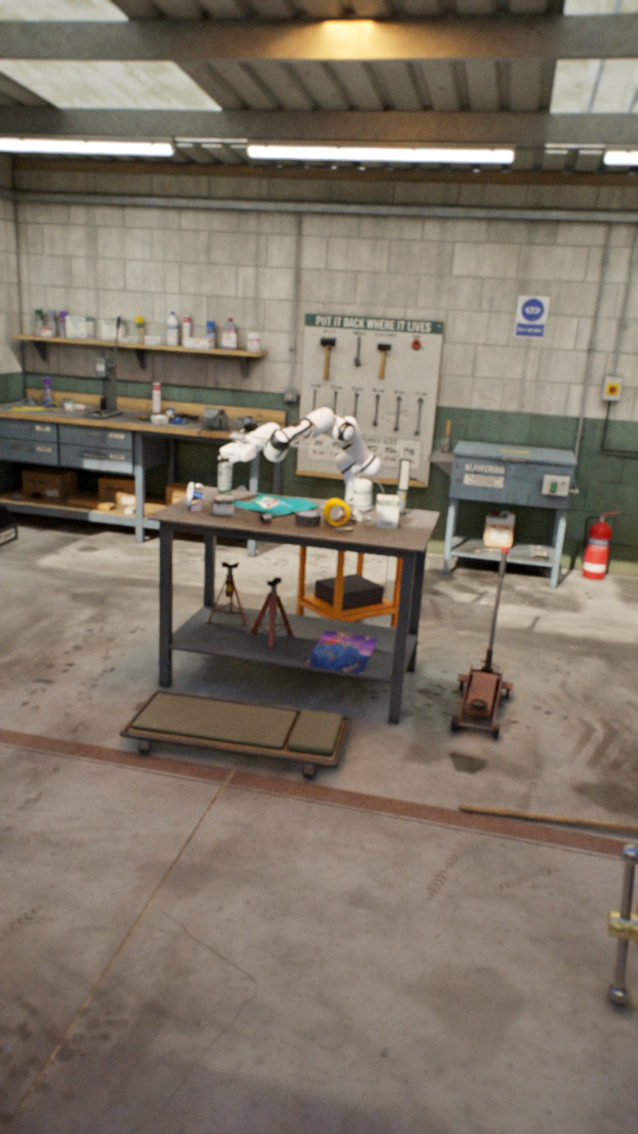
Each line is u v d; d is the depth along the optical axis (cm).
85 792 313.4
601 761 357.1
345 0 335.2
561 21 327.2
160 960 236.9
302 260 610.0
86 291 654.6
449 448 609.0
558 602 552.6
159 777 325.8
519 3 320.2
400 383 616.1
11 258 651.8
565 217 558.1
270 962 238.3
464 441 619.3
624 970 227.9
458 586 573.0
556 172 561.0
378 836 297.4
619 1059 214.7
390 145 461.3
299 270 612.5
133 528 669.0
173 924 250.5
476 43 335.8
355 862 282.8
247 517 383.8
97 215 635.9
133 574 559.3
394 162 564.8
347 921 255.7
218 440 593.9
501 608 535.5
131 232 633.5
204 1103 196.4
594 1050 216.8
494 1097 202.2
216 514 382.4
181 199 612.7
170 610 390.8
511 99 425.8
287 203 596.3
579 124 439.5
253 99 455.7
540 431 604.9
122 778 323.7
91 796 311.2
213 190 611.0
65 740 348.6
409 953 244.7
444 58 340.7
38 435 622.6
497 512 607.7
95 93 472.4
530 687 423.9
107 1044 210.1
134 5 348.4
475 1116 197.2
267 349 634.2
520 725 384.0
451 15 341.7
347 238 598.6
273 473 653.3
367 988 231.4
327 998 227.3
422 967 239.8
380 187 584.3
